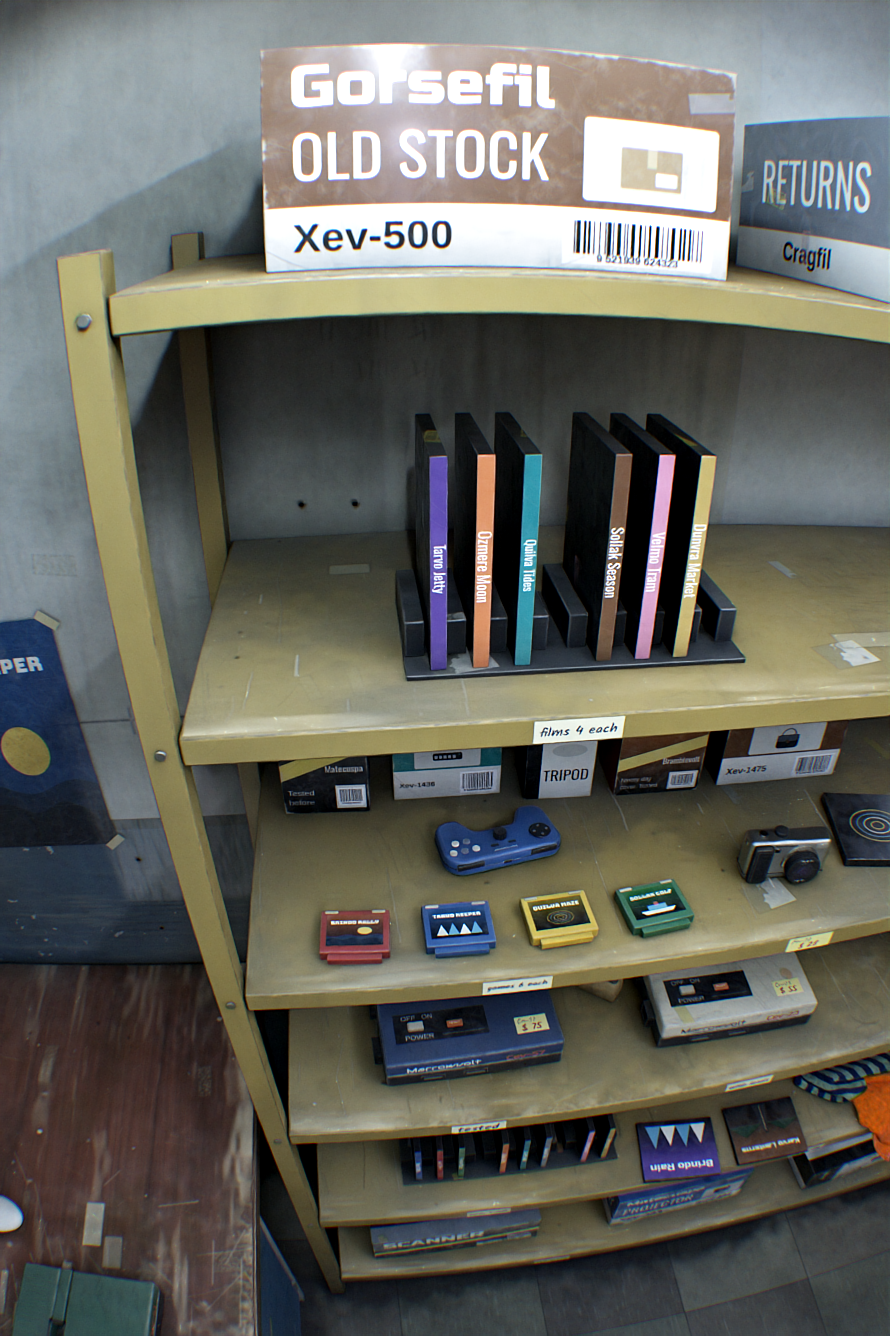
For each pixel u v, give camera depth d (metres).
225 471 0.929
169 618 1.024
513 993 1.150
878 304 0.518
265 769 1.144
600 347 0.895
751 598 0.846
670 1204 1.493
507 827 1.009
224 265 0.620
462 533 0.725
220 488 0.905
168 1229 0.962
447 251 0.504
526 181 0.480
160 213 0.754
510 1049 1.069
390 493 0.969
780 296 0.490
